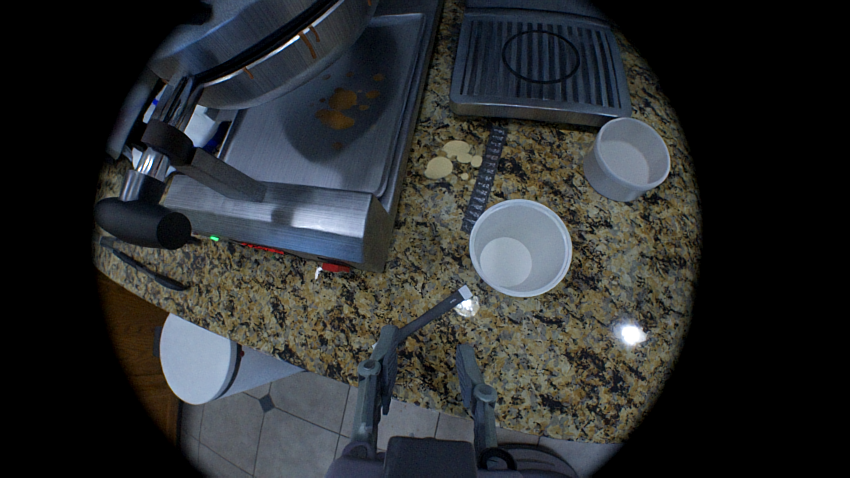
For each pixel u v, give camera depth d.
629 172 0.245
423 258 0.276
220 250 0.341
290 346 0.285
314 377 1.179
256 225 0.232
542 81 0.259
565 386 0.217
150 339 1.036
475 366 0.185
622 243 0.235
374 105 0.293
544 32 0.275
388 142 0.276
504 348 0.238
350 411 1.106
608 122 0.228
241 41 0.145
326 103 0.311
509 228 0.241
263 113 0.333
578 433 0.204
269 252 0.322
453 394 0.238
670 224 0.227
